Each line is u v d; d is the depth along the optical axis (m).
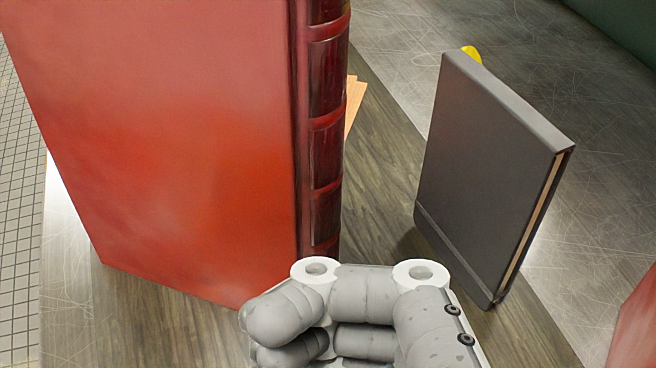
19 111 1.960
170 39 0.187
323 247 0.249
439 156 0.312
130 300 0.322
